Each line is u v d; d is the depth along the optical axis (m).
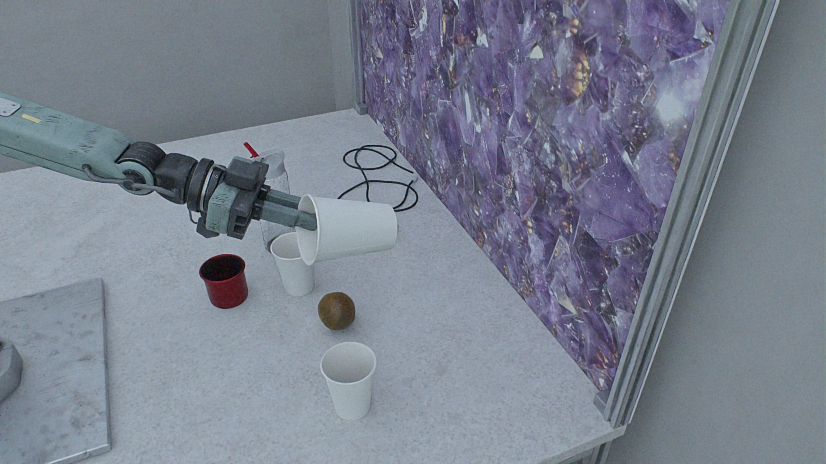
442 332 1.186
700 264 0.862
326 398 1.060
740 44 0.617
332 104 2.392
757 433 0.843
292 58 2.221
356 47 1.838
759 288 0.779
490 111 1.196
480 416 1.031
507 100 1.126
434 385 1.083
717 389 0.892
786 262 0.734
